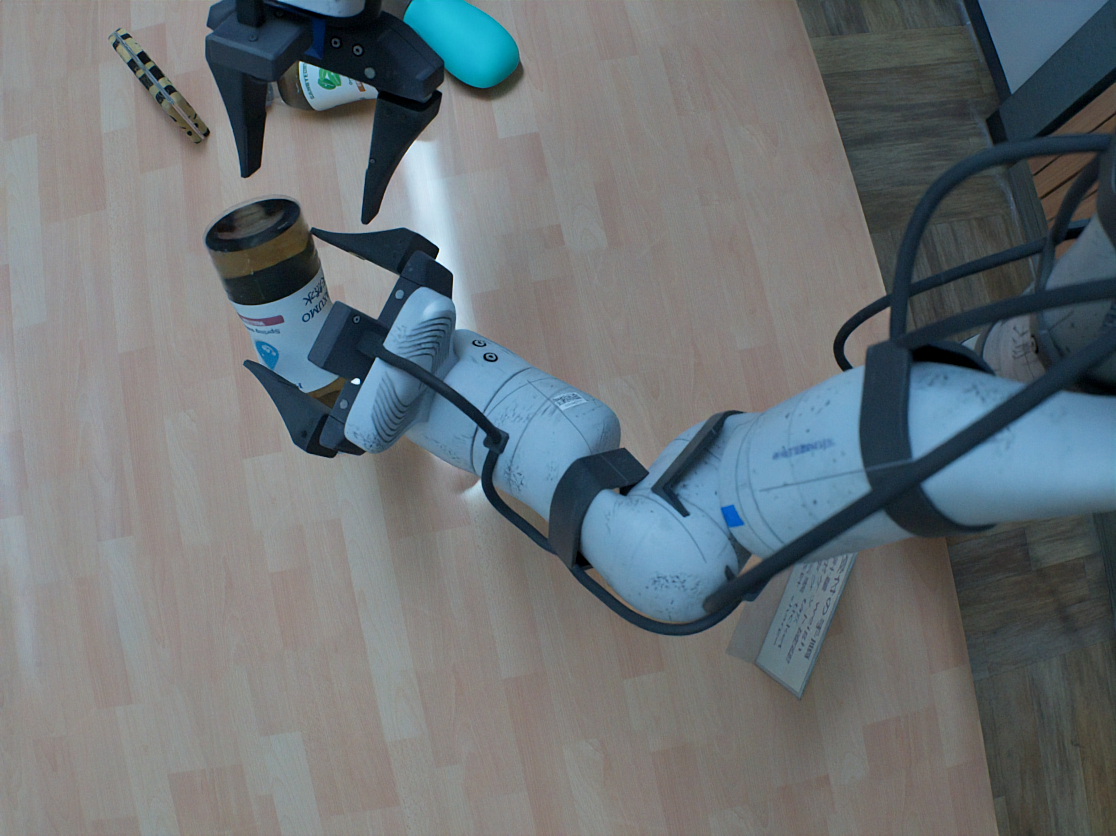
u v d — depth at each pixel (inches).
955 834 31.44
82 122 34.77
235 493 32.70
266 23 14.21
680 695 32.06
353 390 19.80
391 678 31.88
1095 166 9.57
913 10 67.39
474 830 31.12
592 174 34.89
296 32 14.24
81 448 32.77
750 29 36.09
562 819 31.27
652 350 33.91
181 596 32.07
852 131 65.51
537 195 34.70
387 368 16.88
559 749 31.66
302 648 31.94
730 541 15.71
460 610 32.32
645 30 35.93
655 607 15.73
